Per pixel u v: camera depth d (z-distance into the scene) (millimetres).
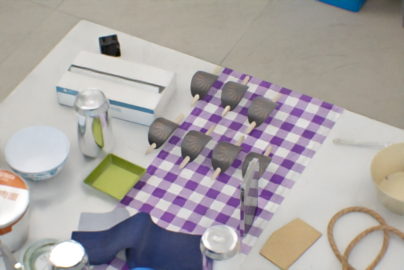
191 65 2216
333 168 2011
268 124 2093
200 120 2104
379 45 3349
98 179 1996
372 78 3245
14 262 1685
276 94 2148
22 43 3390
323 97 3191
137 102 2072
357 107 3159
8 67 3313
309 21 3435
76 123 1991
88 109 1949
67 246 1731
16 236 1853
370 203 1949
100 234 1905
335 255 1869
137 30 3421
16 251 1886
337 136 2068
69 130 2094
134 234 1834
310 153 2037
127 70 2136
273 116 2108
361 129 2080
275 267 1854
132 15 3473
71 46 2266
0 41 3400
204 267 1754
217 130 2084
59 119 2115
